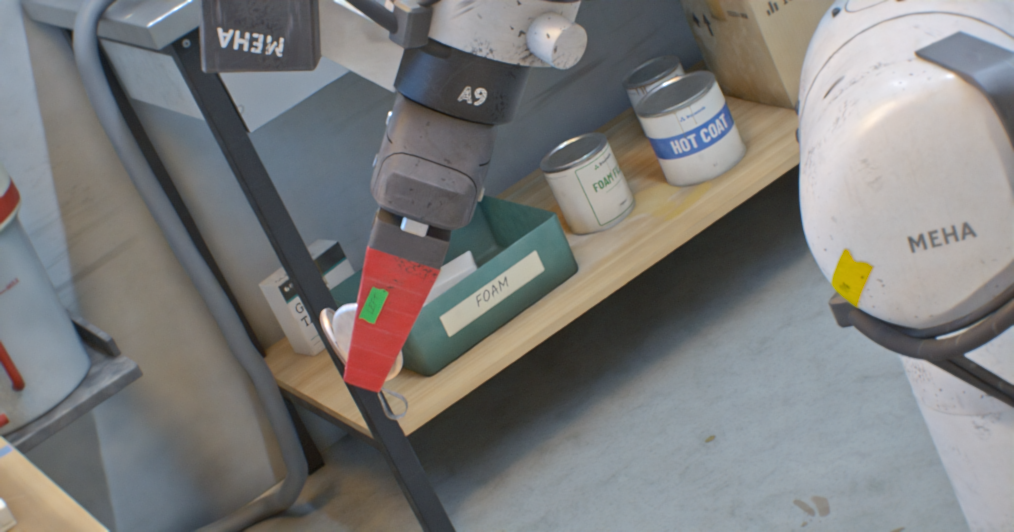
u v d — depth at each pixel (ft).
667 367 11.665
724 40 12.168
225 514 12.405
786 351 11.253
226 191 12.117
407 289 3.040
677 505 10.426
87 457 11.997
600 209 11.602
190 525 12.322
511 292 11.142
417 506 10.759
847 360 10.905
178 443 12.217
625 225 11.586
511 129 12.825
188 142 11.978
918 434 10.046
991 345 2.860
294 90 10.158
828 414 10.542
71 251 11.783
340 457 12.435
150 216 11.947
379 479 11.993
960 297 2.574
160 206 10.573
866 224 2.545
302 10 2.982
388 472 12.018
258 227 12.231
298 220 12.329
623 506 10.633
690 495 10.453
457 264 11.756
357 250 12.515
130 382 10.912
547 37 2.960
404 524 11.431
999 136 2.488
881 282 2.575
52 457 11.909
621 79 13.094
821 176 2.570
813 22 11.866
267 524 12.110
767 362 11.241
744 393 11.069
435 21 2.978
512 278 11.131
